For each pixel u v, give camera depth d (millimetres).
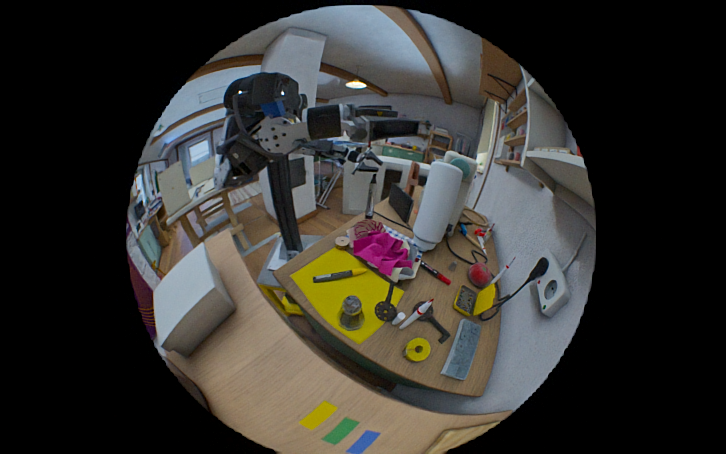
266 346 98
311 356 102
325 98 3264
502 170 555
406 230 472
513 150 374
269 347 98
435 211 320
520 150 296
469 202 1520
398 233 453
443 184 291
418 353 174
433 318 230
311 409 53
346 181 1636
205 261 103
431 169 313
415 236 389
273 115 126
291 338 113
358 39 437
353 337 210
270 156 184
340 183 2692
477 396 72
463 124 2023
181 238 1112
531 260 193
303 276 299
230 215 1023
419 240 375
